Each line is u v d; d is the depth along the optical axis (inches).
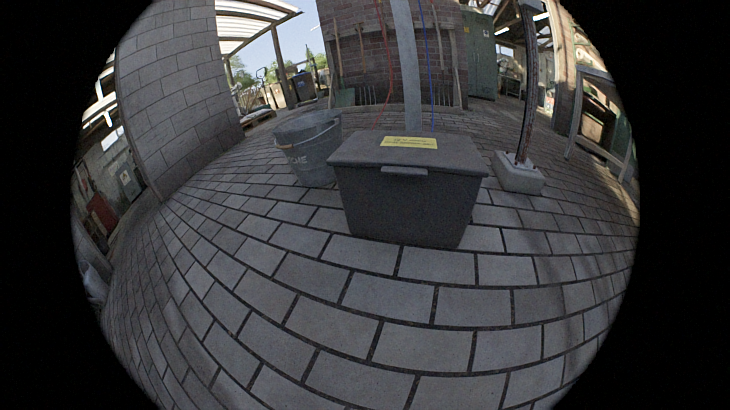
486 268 13.01
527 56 9.17
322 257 17.62
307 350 10.28
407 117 19.20
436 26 40.89
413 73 15.41
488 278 12.19
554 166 22.72
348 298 13.78
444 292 12.55
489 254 14.08
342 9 48.35
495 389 4.32
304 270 16.56
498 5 59.55
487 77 84.12
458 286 12.66
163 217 32.55
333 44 63.22
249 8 52.77
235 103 130.54
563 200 15.41
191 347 8.35
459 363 7.46
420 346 9.49
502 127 43.78
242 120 95.45
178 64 30.39
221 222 24.99
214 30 36.76
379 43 57.88
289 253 18.47
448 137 14.38
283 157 42.27
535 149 29.77
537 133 39.97
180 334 9.13
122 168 62.40
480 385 5.25
